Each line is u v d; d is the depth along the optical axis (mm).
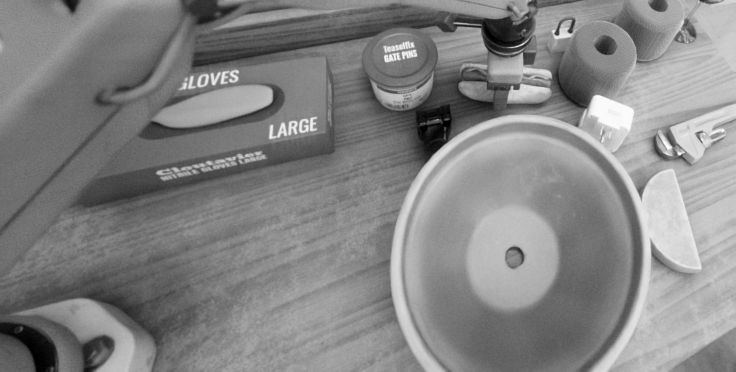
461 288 518
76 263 477
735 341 1337
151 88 215
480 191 578
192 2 207
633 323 445
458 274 526
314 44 695
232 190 546
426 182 497
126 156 492
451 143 521
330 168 588
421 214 495
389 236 552
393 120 651
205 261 498
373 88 635
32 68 191
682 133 731
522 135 582
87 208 507
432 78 663
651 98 790
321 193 566
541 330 499
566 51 721
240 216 531
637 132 737
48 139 209
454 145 521
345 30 699
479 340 472
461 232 554
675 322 565
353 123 634
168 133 515
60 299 458
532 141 587
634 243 517
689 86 829
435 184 517
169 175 514
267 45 658
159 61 221
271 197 551
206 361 450
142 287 475
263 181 560
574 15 879
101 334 416
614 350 426
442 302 481
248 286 492
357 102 656
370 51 617
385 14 709
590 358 441
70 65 195
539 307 529
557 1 876
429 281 481
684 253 596
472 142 549
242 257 507
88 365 397
